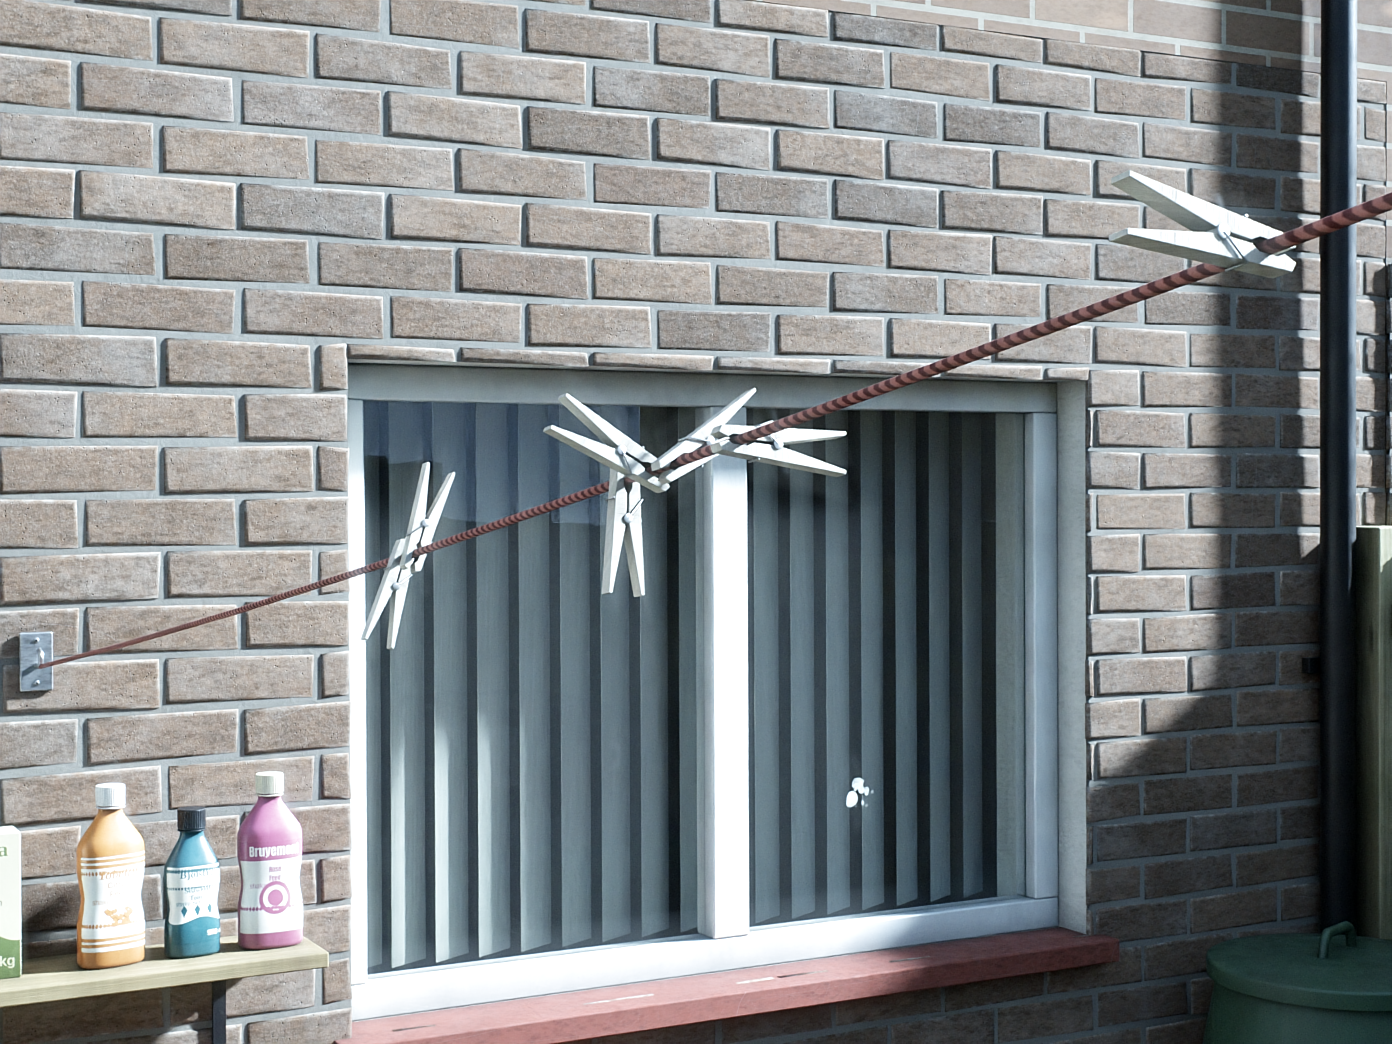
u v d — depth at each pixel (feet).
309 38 9.556
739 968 11.059
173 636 9.267
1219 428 12.302
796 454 3.650
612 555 3.935
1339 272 12.446
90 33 9.068
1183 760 12.187
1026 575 12.069
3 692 8.914
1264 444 12.481
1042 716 12.040
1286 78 12.534
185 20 9.272
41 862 8.996
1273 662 12.532
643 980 10.774
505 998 10.392
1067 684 12.019
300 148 9.536
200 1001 9.344
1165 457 12.098
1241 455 12.384
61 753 9.036
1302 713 12.648
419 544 4.984
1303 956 11.381
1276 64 12.494
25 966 8.814
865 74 11.046
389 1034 9.754
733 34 10.650
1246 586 12.421
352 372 9.966
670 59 10.470
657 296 10.450
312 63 9.564
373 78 9.703
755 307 10.739
